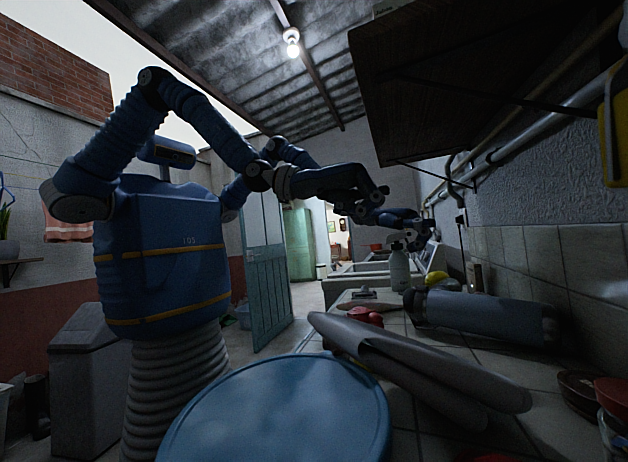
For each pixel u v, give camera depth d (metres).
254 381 0.206
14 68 2.742
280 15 1.382
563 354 0.406
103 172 0.713
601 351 0.356
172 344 0.867
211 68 1.737
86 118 2.266
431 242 1.203
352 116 2.828
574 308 0.392
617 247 0.308
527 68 0.424
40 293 1.887
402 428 0.287
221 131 0.583
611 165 0.132
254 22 1.455
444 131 0.656
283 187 0.547
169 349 0.860
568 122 0.376
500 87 0.470
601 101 0.323
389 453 0.133
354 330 0.224
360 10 1.552
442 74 0.406
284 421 0.157
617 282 0.315
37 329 1.858
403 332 0.546
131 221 0.828
